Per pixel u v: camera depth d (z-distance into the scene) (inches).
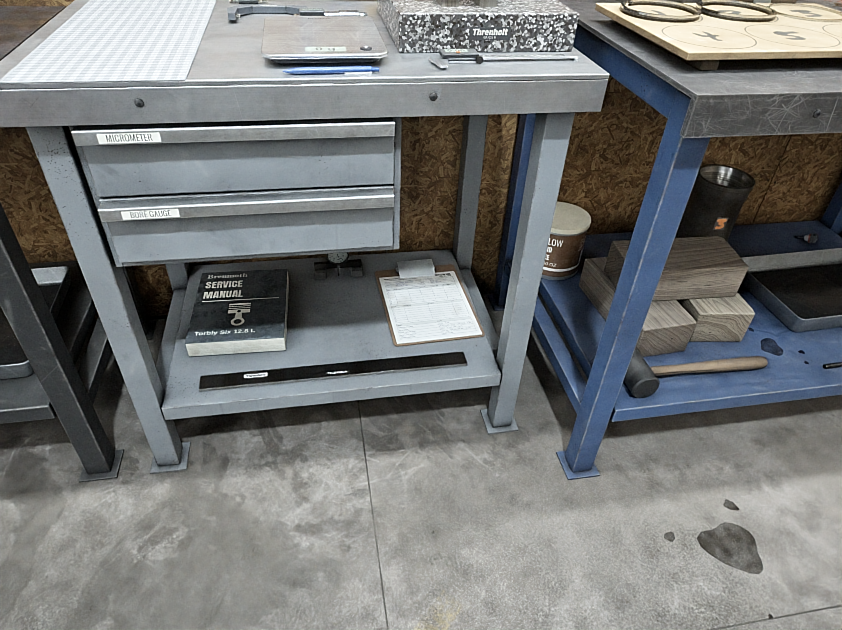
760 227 75.32
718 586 47.21
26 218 59.62
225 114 33.83
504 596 45.89
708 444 58.49
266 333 54.18
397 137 38.50
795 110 33.09
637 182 69.97
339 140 37.20
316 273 63.57
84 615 43.54
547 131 39.78
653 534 50.56
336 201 38.68
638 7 42.48
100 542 47.99
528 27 38.38
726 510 52.70
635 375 50.22
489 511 51.65
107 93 32.04
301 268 65.54
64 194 36.64
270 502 51.47
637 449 57.70
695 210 65.01
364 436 57.53
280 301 57.94
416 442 57.21
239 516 50.31
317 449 56.09
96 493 51.47
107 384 61.47
